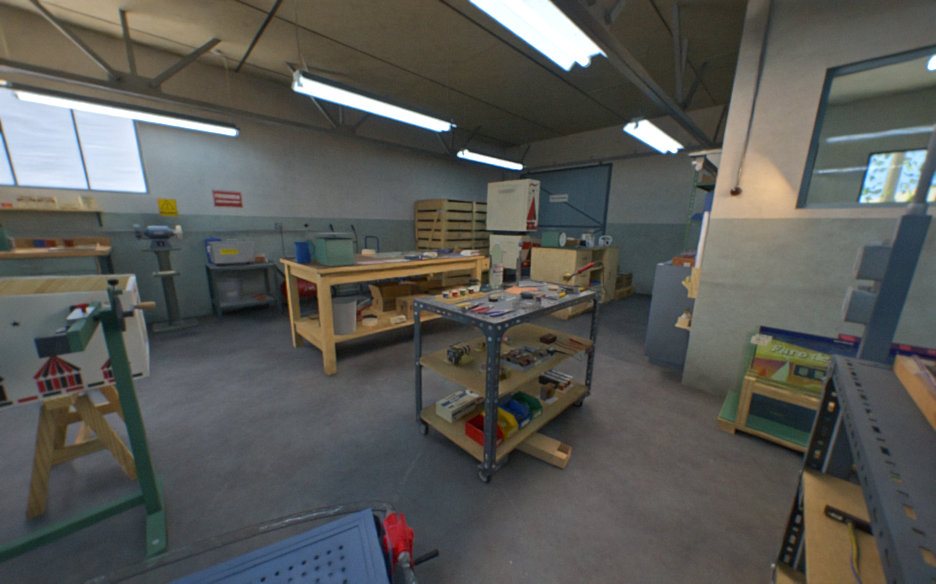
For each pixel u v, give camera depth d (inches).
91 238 129.04
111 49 125.34
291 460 63.09
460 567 43.90
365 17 110.51
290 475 59.35
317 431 71.96
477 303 60.30
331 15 109.73
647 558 45.49
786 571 38.46
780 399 66.60
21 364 45.70
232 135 155.60
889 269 31.18
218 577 35.64
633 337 136.62
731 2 100.39
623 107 189.83
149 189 141.33
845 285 70.74
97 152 129.72
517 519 51.20
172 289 137.61
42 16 112.72
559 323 154.61
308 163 181.21
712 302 88.28
